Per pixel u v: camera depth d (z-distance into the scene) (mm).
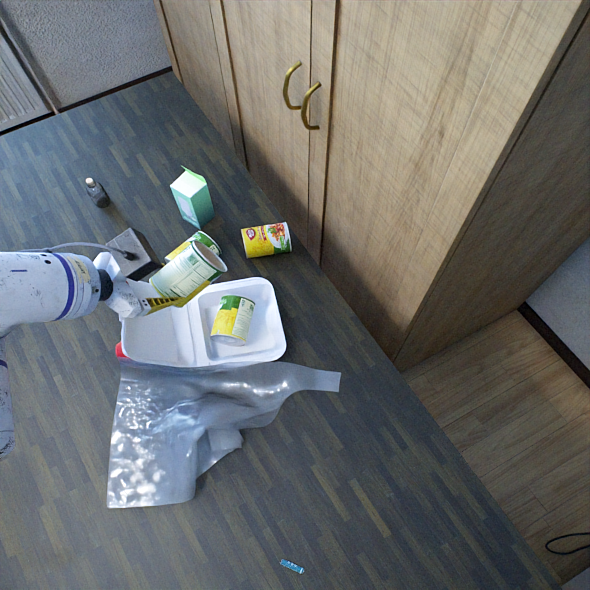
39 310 715
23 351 1240
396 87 849
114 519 1087
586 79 648
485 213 886
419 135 864
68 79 2311
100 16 2149
